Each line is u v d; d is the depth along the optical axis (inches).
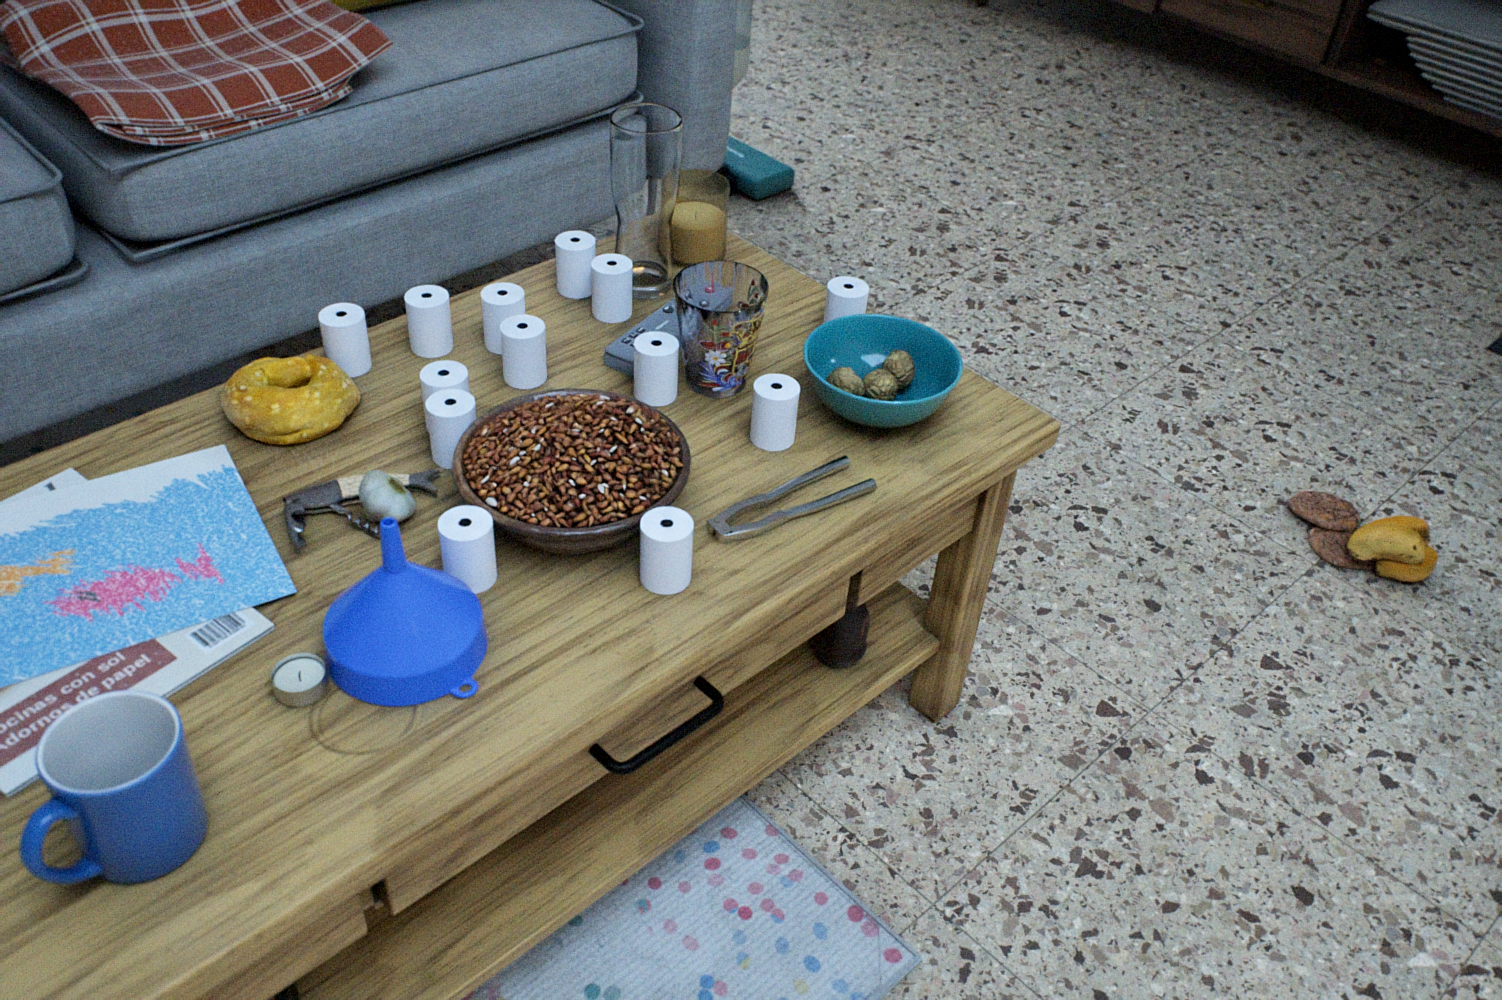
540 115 74.22
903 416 46.71
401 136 68.48
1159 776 58.15
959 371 47.75
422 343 50.14
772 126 107.84
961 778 57.39
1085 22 131.22
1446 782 58.90
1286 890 53.98
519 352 48.26
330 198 68.15
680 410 48.92
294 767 35.45
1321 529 71.45
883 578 48.81
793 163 102.83
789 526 44.25
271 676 36.99
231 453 45.44
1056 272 92.16
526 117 73.57
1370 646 65.29
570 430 42.14
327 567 41.42
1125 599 66.82
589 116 77.53
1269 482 75.08
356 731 36.51
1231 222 99.69
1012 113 112.86
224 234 65.96
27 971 30.57
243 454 45.43
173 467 44.32
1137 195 102.23
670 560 40.43
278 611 39.83
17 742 35.29
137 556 40.96
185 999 31.09
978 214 98.15
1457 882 54.80
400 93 67.87
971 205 99.20
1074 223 97.99
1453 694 63.11
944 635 56.32
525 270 55.93
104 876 32.19
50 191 58.76
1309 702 62.13
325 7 68.94
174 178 61.60
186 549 41.33
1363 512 73.49
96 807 30.21
